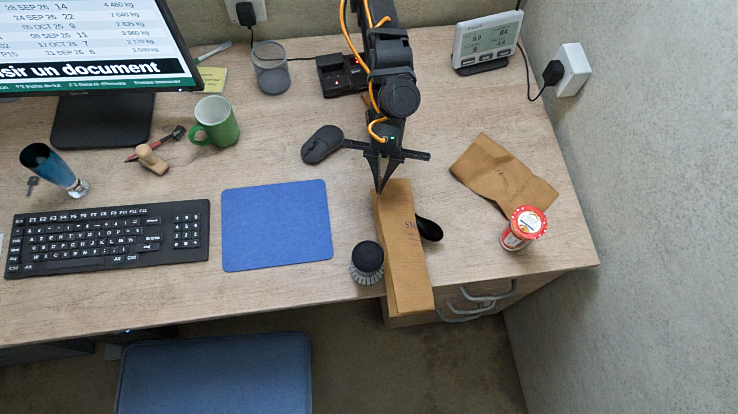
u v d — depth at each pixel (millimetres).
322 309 1616
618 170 891
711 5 644
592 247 967
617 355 967
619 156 883
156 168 983
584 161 1005
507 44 1113
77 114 1037
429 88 1118
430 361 1559
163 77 923
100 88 940
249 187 989
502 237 945
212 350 1105
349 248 946
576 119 1016
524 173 1026
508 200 979
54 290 889
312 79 1116
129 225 929
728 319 678
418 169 1026
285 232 951
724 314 684
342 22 799
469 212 989
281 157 1026
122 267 904
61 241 915
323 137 1005
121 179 990
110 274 906
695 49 679
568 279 1136
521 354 1501
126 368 1092
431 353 1569
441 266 938
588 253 961
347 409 1489
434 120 1081
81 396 1476
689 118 705
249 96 1089
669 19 722
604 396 1036
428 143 1055
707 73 664
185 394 1063
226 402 1068
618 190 899
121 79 919
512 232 883
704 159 687
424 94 1110
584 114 983
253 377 1092
